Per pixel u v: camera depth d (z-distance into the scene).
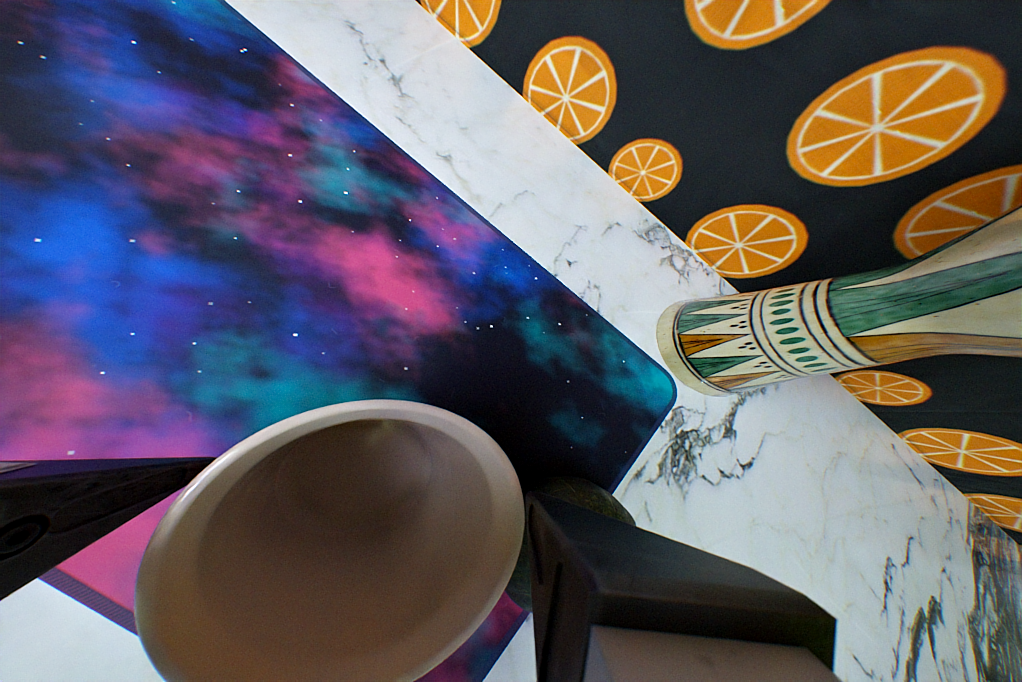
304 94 0.216
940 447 0.343
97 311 0.143
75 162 0.157
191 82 0.190
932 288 0.153
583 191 0.293
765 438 0.280
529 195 0.267
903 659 0.259
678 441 0.244
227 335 0.158
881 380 0.322
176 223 0.165
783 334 0.203
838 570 0.263
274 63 0.215
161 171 0.170
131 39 0.185
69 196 0.152
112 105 0.171
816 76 0.198
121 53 0.181
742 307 0.229
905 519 0.318
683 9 0.207
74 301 0.141
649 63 0.236
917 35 0.169
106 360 0.139
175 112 0.182
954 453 0.340
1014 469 0.317
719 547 0.228
